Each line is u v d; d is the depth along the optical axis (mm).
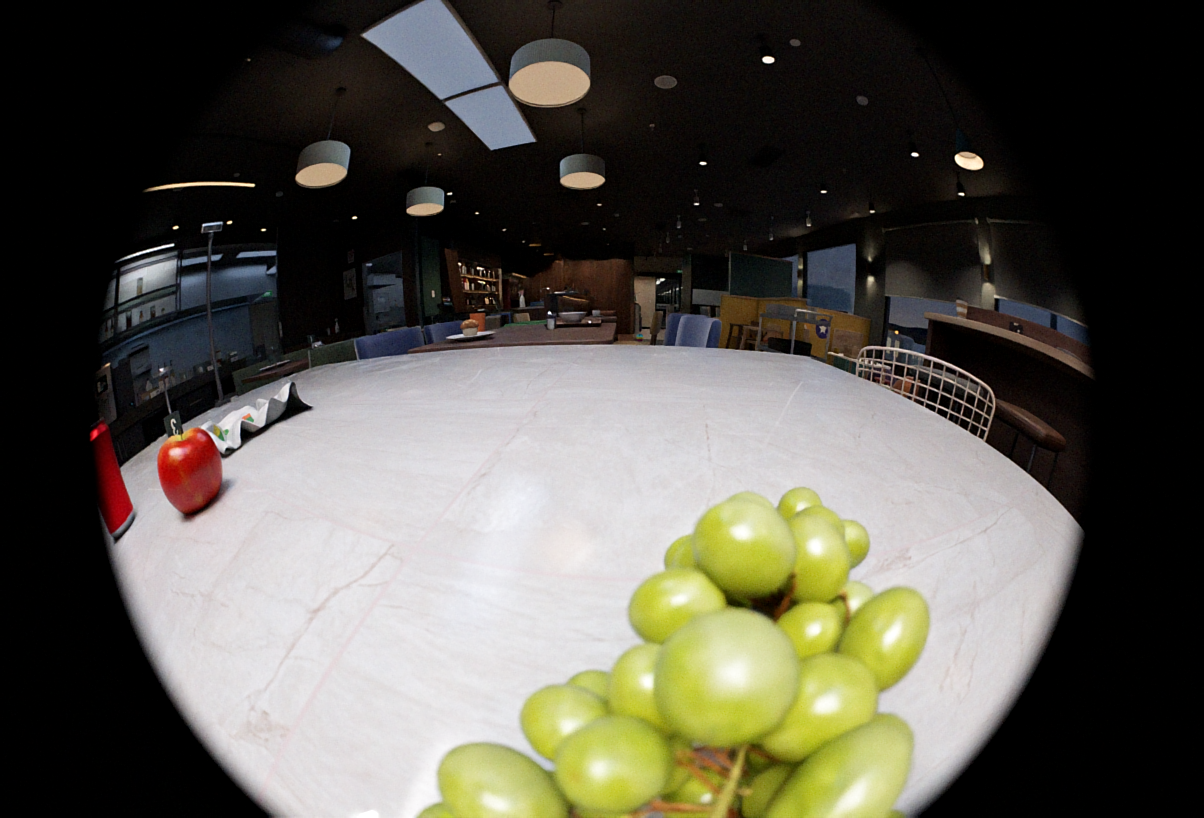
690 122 2101
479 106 1686
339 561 103
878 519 119
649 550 126
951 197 1099
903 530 105
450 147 2370
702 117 1966
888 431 232
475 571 113
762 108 1551
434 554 119
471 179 3389
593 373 466
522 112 1961
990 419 257
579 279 9035
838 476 167
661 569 115
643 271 11144
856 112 990
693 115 1960
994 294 986
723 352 711
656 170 3442
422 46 717
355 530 126
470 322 1031
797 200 3495
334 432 254
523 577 112
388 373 565
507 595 102
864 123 1067
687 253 9729
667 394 354
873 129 1068
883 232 2764
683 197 4441
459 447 225
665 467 195
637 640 85
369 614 82
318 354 1054
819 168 2279
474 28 722
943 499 115
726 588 50
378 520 136
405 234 3719
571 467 197
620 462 202
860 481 157
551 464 201
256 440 228
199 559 57
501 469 194
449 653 76
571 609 98
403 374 538
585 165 2106
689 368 505
